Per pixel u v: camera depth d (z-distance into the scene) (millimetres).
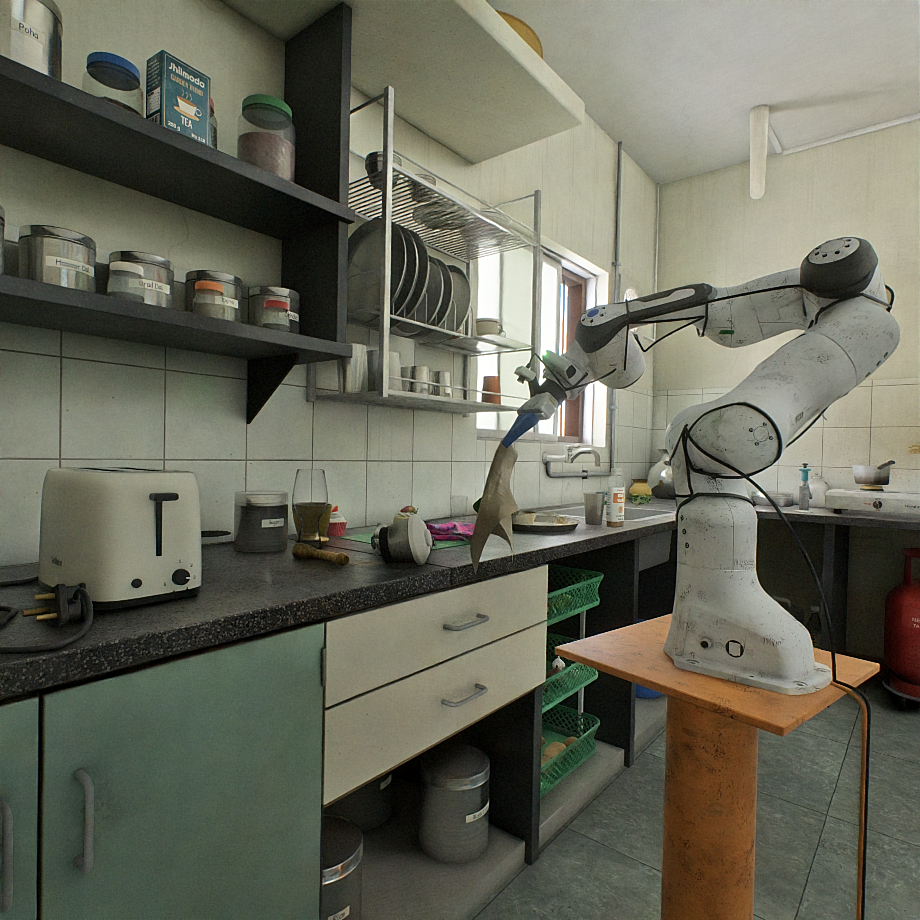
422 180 1494
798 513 2546
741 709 703
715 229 3330
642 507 2686
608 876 1466
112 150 1078
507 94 1716
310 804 927
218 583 989
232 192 1243
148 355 1276
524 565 1375
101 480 801
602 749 1982
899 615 2455
